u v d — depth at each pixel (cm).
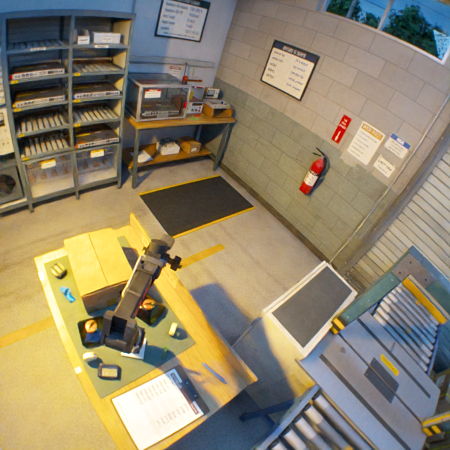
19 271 176.7
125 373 84.6
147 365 89.6
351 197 242.6
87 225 235.0
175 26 237.1
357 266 251.8
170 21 228.9
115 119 222.9
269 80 266.5
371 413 91.9
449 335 182.3
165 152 325.0
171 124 257.3
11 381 119.2
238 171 356.3
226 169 373.1
